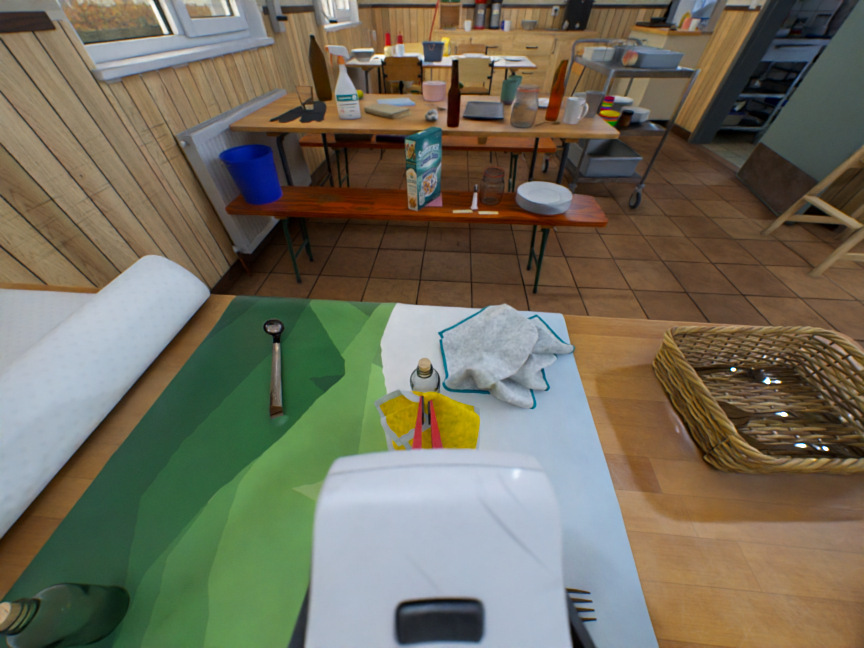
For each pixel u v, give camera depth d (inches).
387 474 3.14
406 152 49.35
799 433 15.64
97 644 10.67
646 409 16.89
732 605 11.40
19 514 12.91
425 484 3.03
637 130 80.26
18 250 34.40
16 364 14.14
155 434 15.85
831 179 71.41
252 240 69.07
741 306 64.51
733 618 11.16
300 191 61.63
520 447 15.41
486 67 101.74
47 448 13.65
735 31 119.15
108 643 10.69
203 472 14.54
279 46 81.98
